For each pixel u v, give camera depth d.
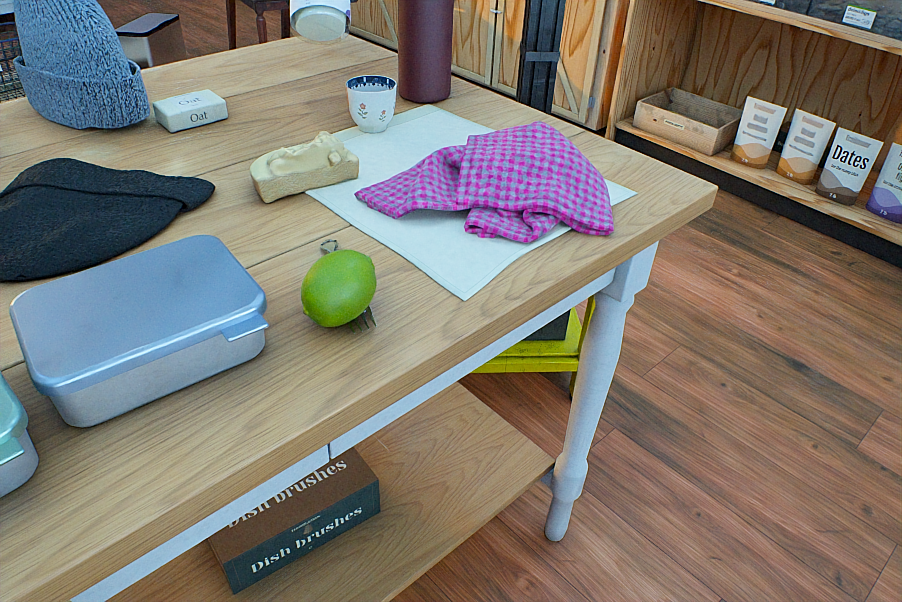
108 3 4.351
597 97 2.691
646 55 2.592
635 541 1.271
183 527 0.432
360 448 1.182
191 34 3.798
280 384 0.505
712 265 2.048
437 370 0.555
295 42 1.189
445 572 1.208
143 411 0.477
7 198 0.675
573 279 0.645
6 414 0.394
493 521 1.298
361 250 0.654
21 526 0.397
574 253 0.664
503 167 0.702
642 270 0.857
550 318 0.785
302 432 0.470
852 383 1.643
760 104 2.299
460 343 0.559
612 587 1.193
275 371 0.515
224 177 0.767
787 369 1.678
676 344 1.742
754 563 1.237
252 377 0.509
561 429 1.494
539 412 1.534
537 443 1.460
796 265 2.067
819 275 2.027
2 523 0.398
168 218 0.674
